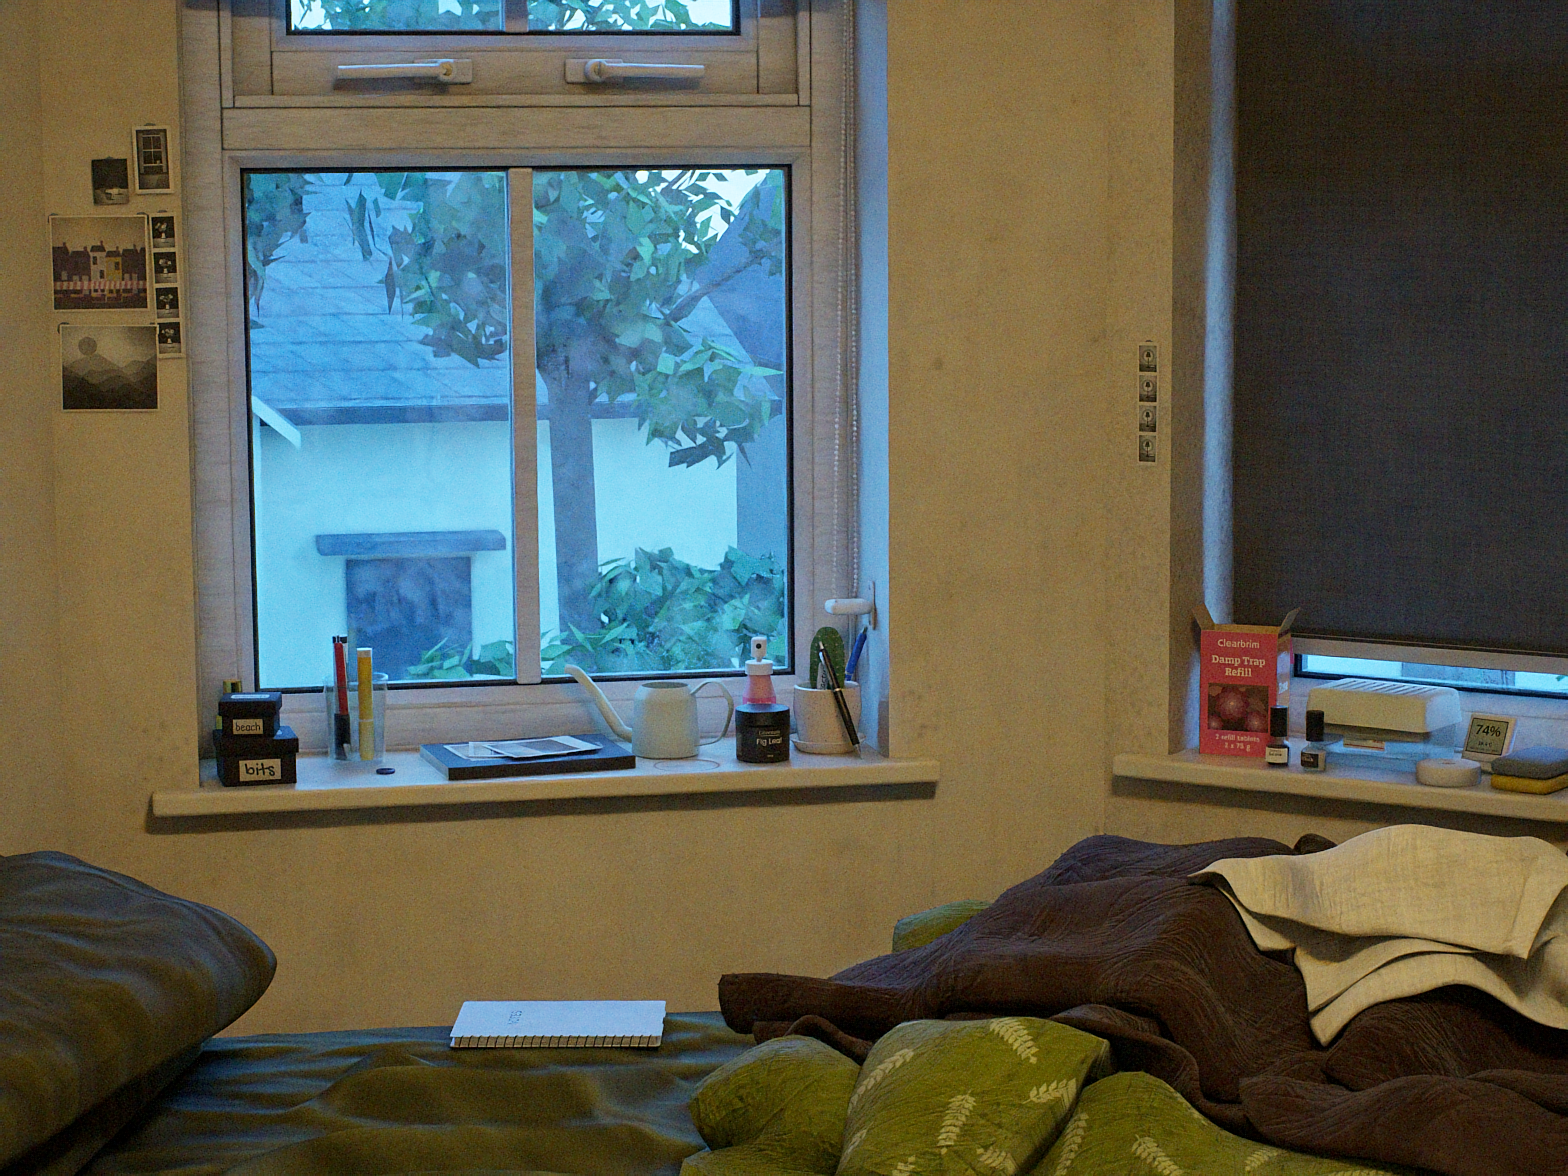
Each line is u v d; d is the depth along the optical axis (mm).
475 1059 2923
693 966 3622
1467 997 2475
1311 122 3590
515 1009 3031
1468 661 3559
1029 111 3574
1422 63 3515
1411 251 3546
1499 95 3473
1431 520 3569
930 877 3664
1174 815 3648
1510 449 3511
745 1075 2507
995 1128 2308
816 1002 2695
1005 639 3646
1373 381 3586
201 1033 2642
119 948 2608
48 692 3427
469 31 3650
